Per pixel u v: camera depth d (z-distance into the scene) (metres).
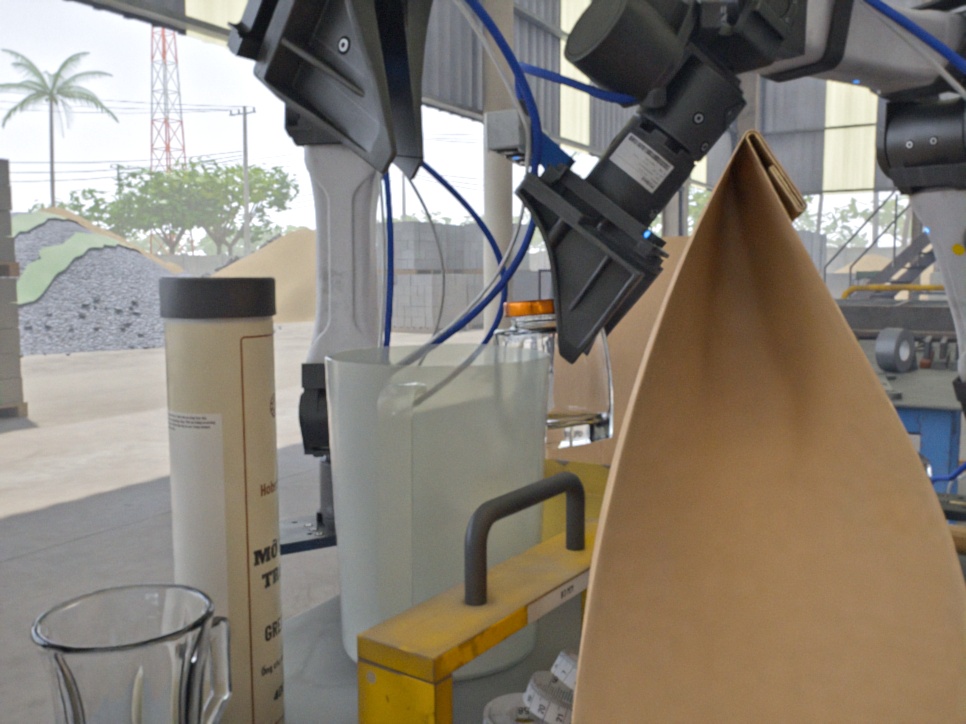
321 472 0.766
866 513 0.221
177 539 0.411
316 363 0.721
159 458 5.035
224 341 0.395
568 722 0.426
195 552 0.405
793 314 0.228
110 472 4.682
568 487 0.429
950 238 0.726
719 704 0.231
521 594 0.384
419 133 0.395
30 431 5.923
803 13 0.576
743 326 0.250
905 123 0.712
